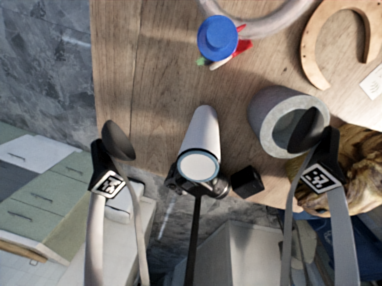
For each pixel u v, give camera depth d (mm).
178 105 261
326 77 204
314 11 153
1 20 720
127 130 303
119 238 1258
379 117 230
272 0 158
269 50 194
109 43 204
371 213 1161
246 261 1469
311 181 80
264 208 1525
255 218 1827
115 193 93
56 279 868
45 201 819
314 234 964
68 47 805
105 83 244
